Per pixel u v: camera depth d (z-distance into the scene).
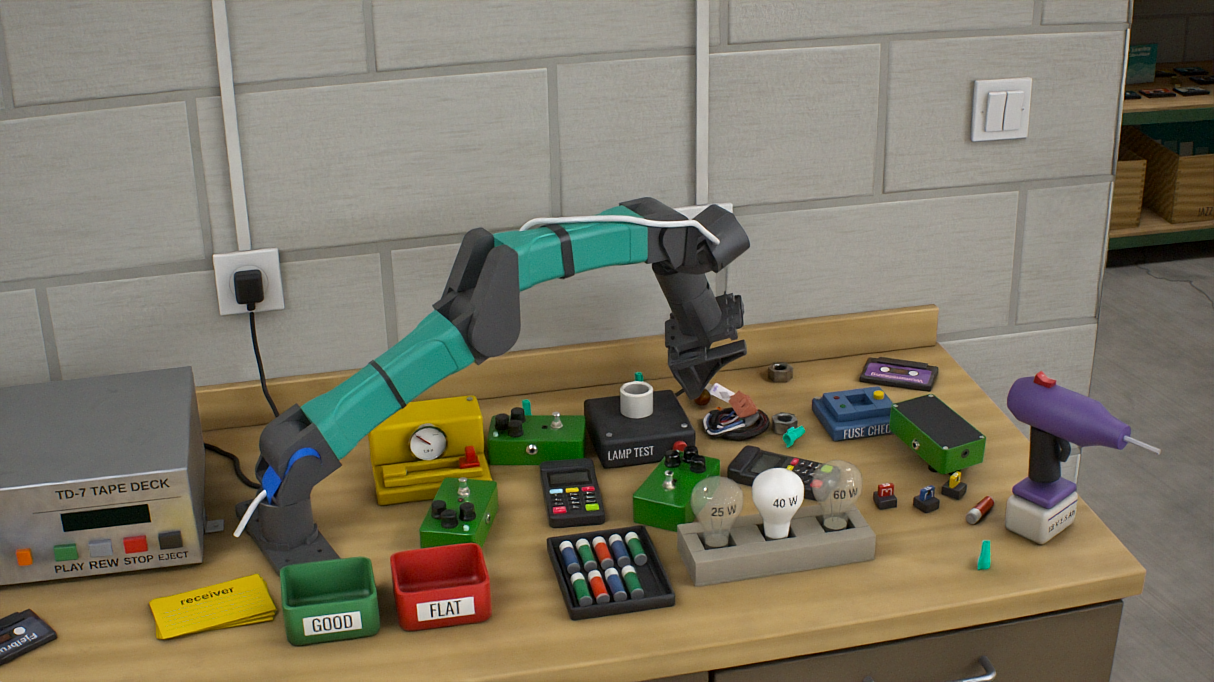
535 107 1.974
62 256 1.917
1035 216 2.202
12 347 1.952
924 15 2.034
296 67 1.884
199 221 1.940
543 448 1.938
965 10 2.044
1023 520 1.762
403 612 1.624
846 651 1.676
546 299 2.089
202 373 2.026
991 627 1.708
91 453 1.719
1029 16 2.068
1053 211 2.205
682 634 1.627
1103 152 2.182
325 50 1.884
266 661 1.591
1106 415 1.674
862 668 1.690
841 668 1.683
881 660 1.691
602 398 2.020
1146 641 3.044
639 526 1.789
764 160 2.073
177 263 1.957
